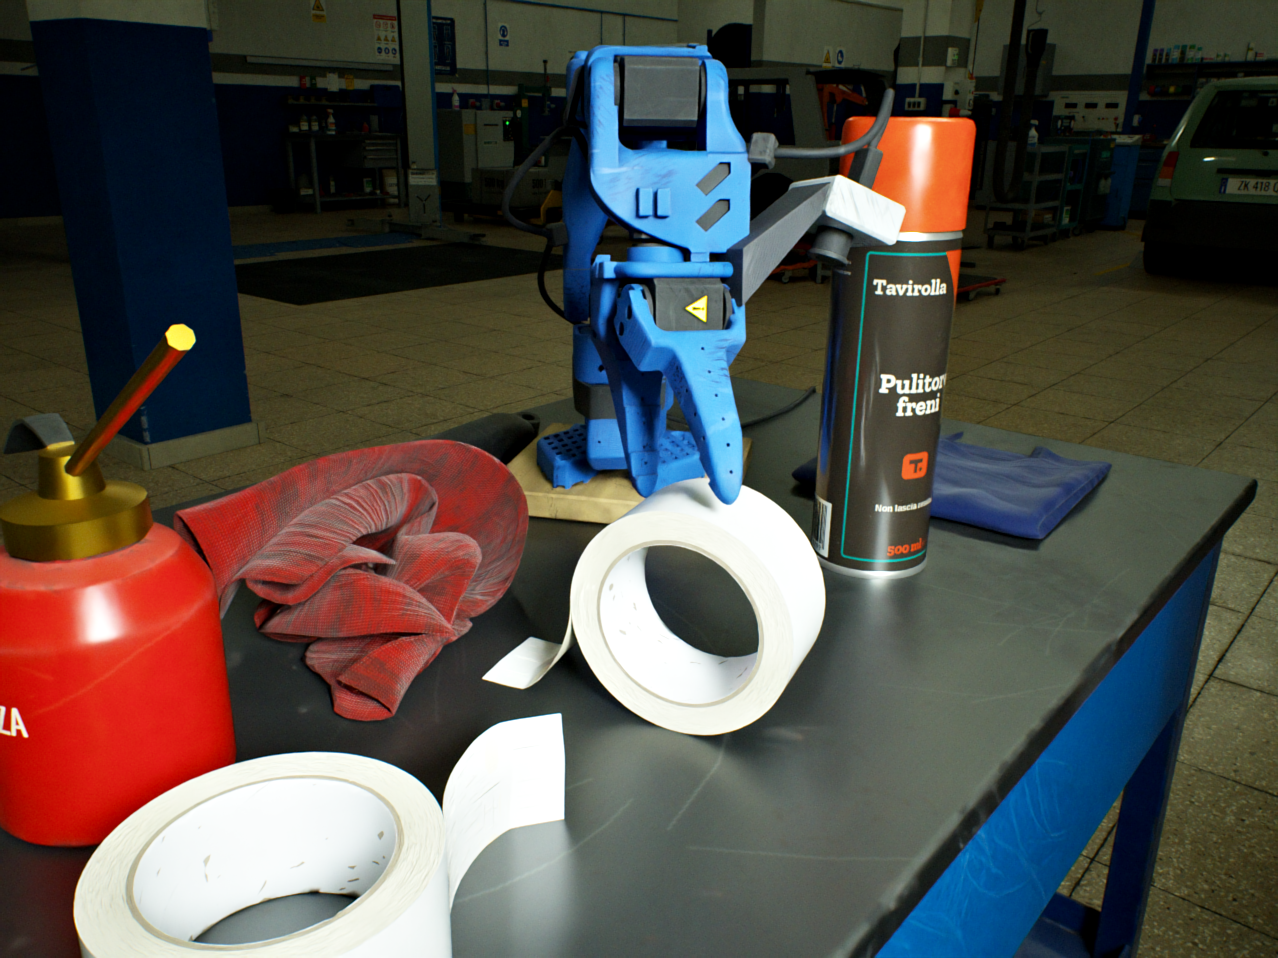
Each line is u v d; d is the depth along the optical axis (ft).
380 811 1.024
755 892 1.107
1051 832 1.765
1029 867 1.698
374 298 22.373
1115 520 2.157
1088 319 21.222
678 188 1.335
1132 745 2.159
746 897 1.100
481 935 1.044
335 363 16.581
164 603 1.140
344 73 41.791
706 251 1.354
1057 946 2.904
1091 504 2.244
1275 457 12.631
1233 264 29.620
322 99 40.916
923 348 1.734
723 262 1.338
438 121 43.962
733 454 1.256
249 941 1.034
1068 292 24.519
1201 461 12.441
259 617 1.625
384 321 19.953
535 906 1.083
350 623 1.475
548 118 50.716
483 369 16.358
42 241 30.478
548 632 1.652
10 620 1.081
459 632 1.606
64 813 1.136
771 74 26.689
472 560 1.602
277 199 39.759
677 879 1.124
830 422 1.833
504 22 47.391
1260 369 17.109
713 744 1.365
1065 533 2.084
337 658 1.520
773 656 1.296
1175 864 5.697
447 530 1.911
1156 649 2.132
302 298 22.129
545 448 2.188
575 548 1.974
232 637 1.623
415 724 1.400
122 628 1.103
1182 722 2.604
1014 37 23.325
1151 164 41.398
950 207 1.669
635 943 1.037
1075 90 44.680
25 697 1.090
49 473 1.119
